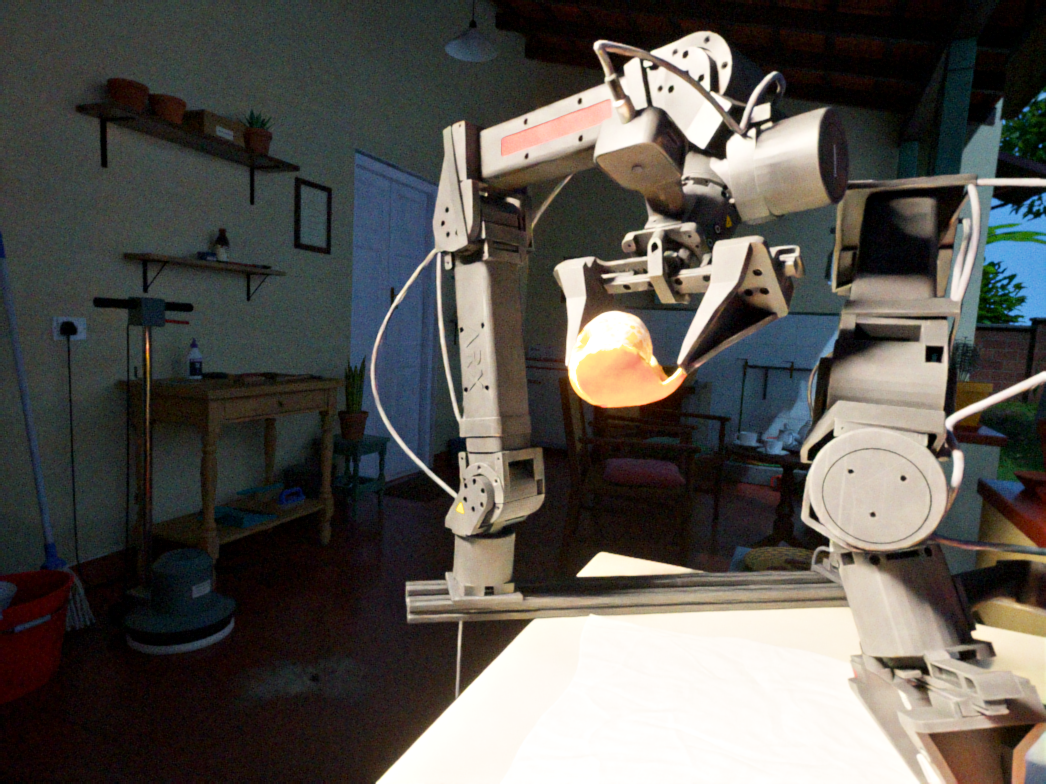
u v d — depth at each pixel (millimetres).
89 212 2498
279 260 3385
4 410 2295
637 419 3637
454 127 630
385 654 2188
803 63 4468
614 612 688
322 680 2017
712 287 398
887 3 3692
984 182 511
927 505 331
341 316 3867
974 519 2514
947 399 397
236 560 2953
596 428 5765
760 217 467
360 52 3834
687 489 2837
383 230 4343
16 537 2366
